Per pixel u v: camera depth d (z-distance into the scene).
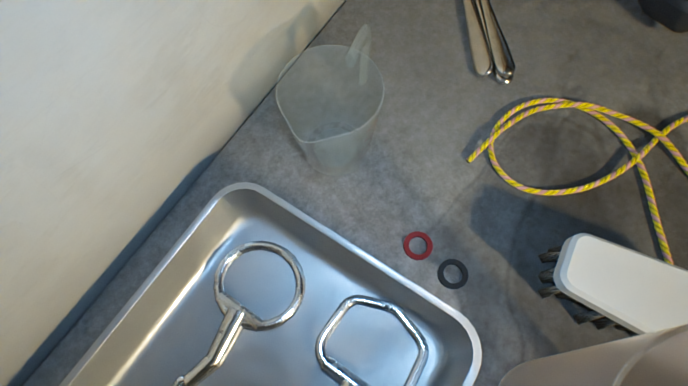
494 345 0.304
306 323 0.312
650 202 0.335
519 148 0.361
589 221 0.335
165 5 0.237
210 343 0.309
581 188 0.340
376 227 0.339
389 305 0.305
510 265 0.324
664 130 0.357
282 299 0.319
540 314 0.311
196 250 0.314
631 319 0.263
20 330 0.275
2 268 0.236
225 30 0.293
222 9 0.279
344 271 0.323
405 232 0.337
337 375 0.283
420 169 0.356
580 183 0.347
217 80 0.315
